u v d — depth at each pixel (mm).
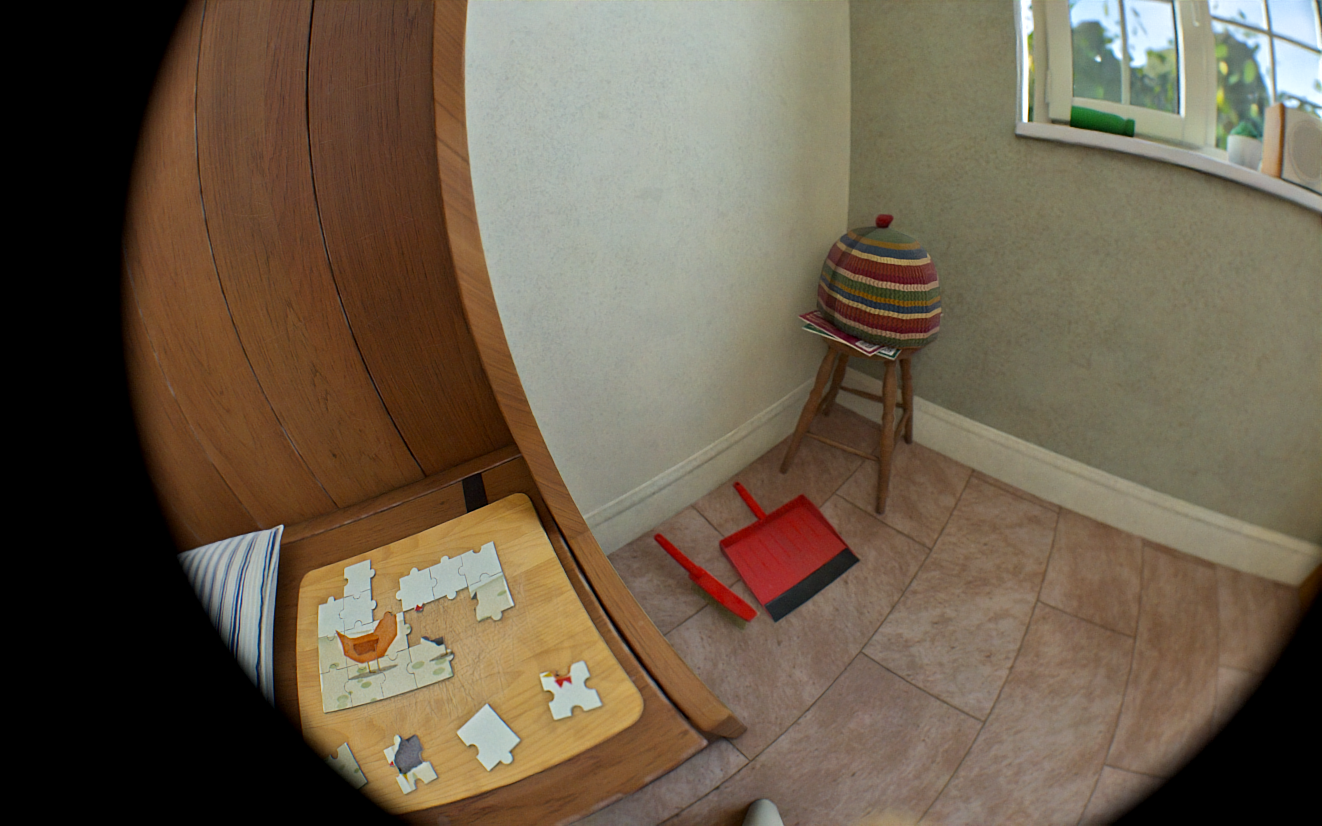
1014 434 767
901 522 731
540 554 266
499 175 389
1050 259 633
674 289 651
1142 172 433
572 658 174
